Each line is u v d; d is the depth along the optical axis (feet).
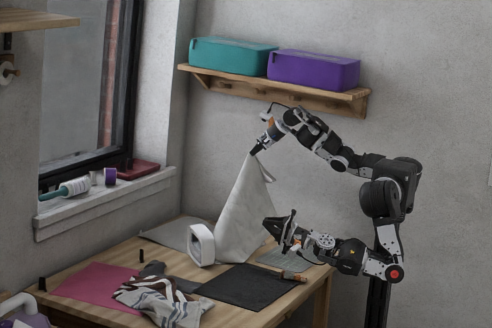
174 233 9.575
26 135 7.348
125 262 8.583
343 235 10.008
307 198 10.051
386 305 8.732
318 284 9.593
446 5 9.294
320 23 9.682
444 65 9.401
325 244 7.926
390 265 7.980
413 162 8.952
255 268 9.003
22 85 7.177
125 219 9.281
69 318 7.537
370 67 9.614
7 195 7.203
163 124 9.911
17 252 7.454
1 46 6.807
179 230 9.788
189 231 8.924
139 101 9.950
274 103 9.973
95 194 8.574
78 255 8.463
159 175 9.695
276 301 8.278
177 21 9.668
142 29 9.796
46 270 7.943
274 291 8.482
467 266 9.687
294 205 10.108
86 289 7.762
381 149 9.729
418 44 9.437
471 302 9.742
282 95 9.867
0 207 7.128
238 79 9.321
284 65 9.177
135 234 9.543
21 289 7.579
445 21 9.324
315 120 9.015
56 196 8.094
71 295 7.567
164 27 9.717
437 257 9.760
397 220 8.346
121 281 8.096
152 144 9.992
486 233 9.572
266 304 8.140
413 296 9.908
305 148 9.960
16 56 7.026
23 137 7.310
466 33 9.287
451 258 9.720
